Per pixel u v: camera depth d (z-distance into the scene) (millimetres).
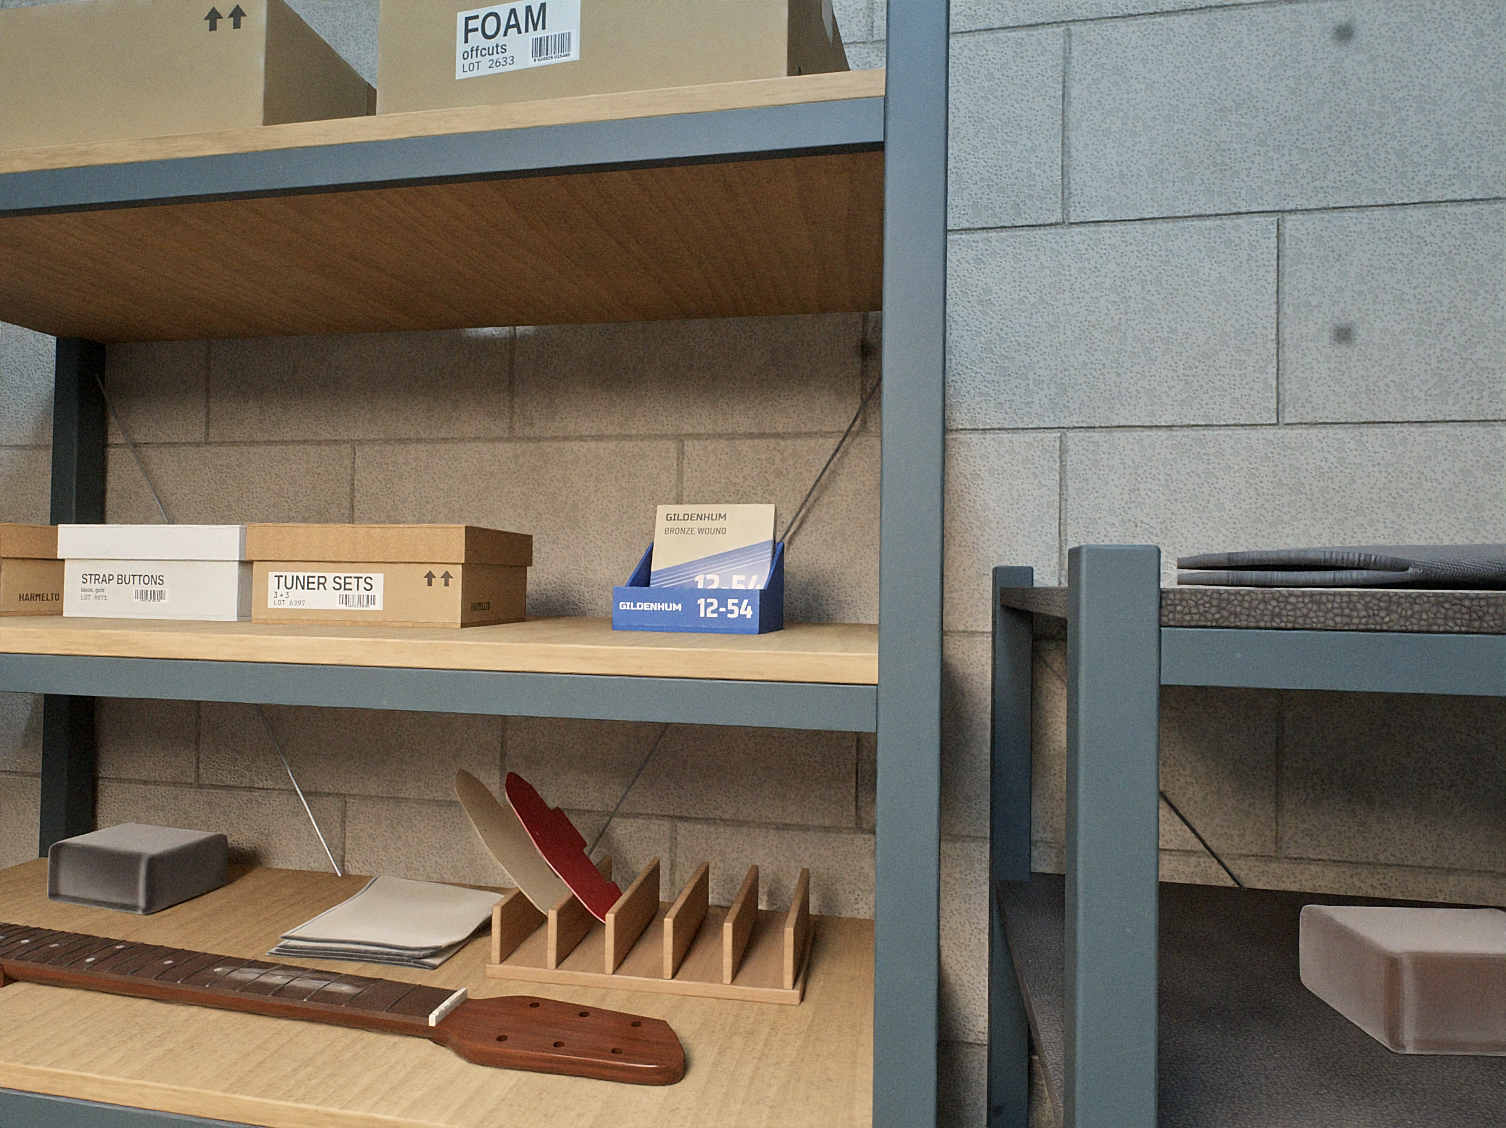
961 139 890
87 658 585
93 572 757
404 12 643
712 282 808
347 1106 549
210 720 1037
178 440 1055
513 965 727
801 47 601
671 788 930
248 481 1036
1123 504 853
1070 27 873
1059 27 875
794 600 911
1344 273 821
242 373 1041
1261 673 387
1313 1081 489
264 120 637
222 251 750
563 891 817
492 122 542
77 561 761
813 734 904
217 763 1034
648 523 942
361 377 1011
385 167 553
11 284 845
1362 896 789
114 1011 664
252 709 1027
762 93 510
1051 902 761
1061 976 616
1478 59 805
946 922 874
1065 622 860
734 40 572
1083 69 870
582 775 949
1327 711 815
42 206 601
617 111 527
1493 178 800
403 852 987
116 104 654
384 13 648
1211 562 585
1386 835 803
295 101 670
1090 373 861
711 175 596
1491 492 794
